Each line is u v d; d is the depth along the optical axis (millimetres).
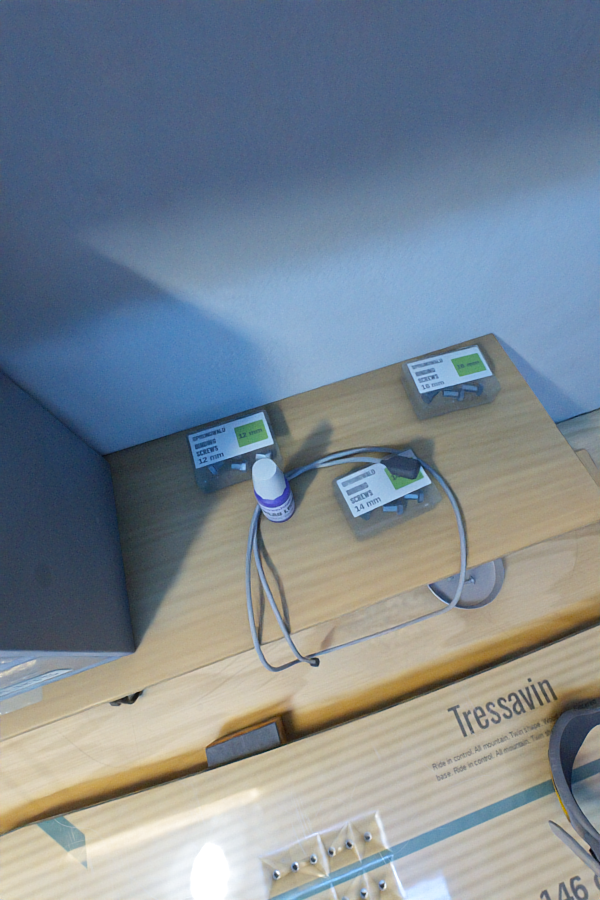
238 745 474
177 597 298
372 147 207
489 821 426
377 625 562
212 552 310
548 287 355
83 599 241
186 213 205
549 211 281
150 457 347
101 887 422
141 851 432
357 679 536
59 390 277
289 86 174
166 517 324
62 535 241
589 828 356
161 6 143
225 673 547
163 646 285
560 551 589
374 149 208
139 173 184
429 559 299
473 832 423
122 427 331
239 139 185
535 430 338
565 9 183
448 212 255
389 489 300
